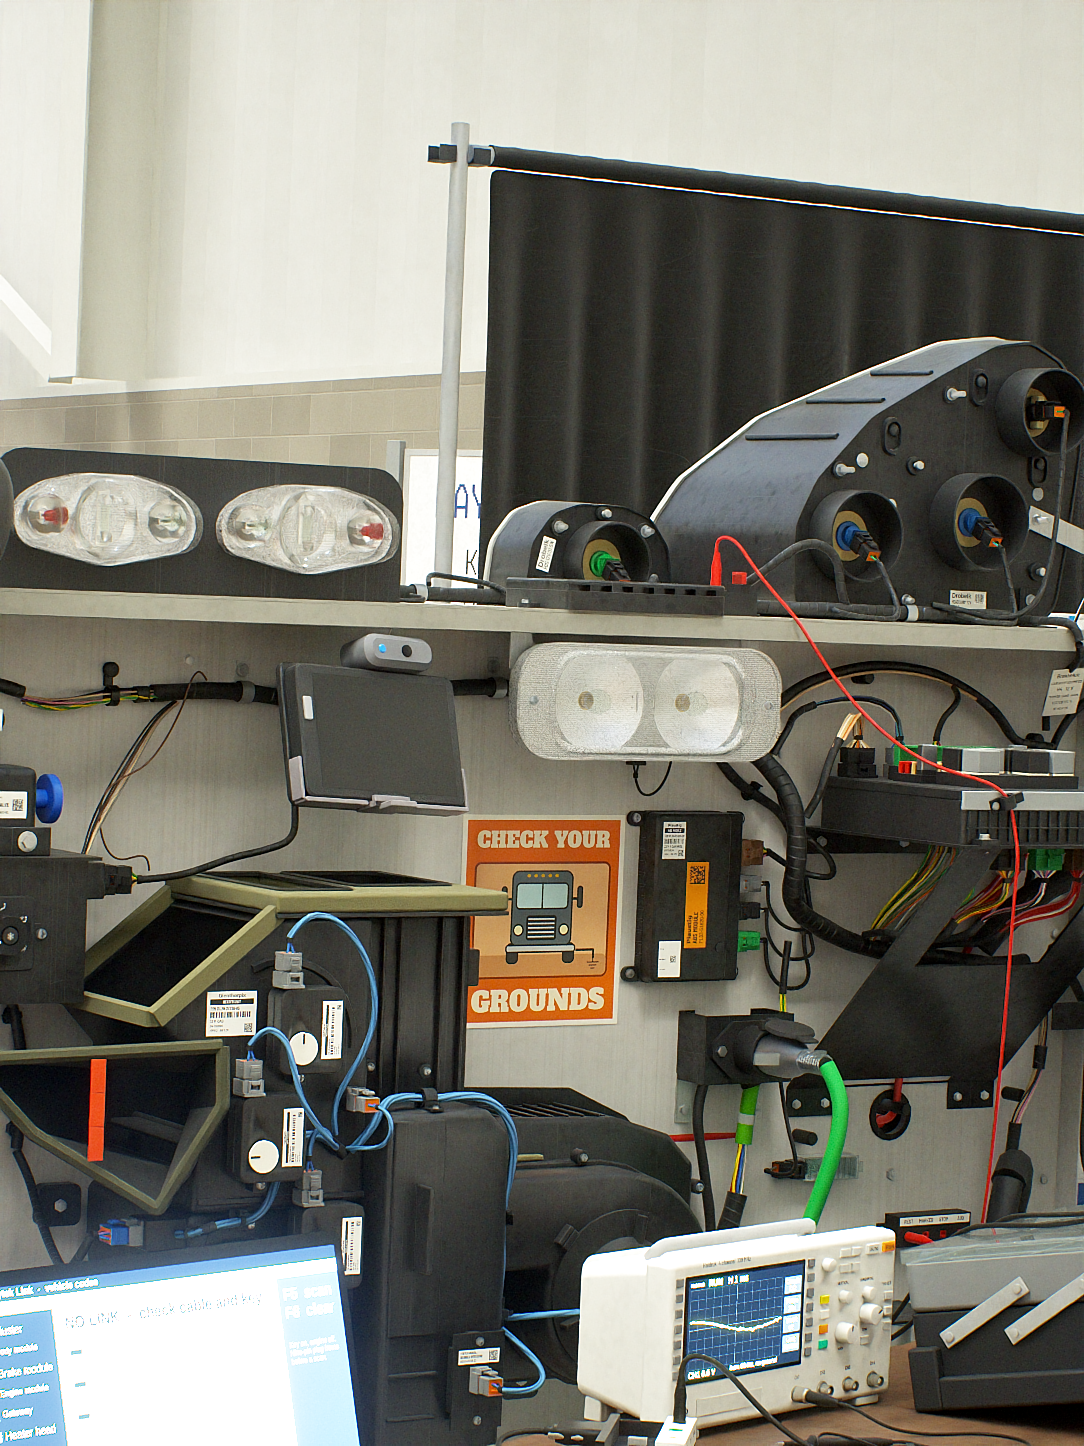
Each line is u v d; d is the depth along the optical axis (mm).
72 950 3408
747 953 3959
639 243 7910
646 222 7930
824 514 3972
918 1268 3429
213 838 3615
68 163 19952
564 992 3837
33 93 21491
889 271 8274
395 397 17695
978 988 3971
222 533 3489
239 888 3445
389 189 18079
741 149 15576
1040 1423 3392
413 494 9259
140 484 3452
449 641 3745
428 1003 3525
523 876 3804
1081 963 4010
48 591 3378
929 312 8373
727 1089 3953
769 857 3968
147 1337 2684
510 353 7770
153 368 20131
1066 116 13761
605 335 7902
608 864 3858
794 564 3976
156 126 20154
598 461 7911
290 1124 3359
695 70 15867
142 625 3563
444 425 7684
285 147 18958
